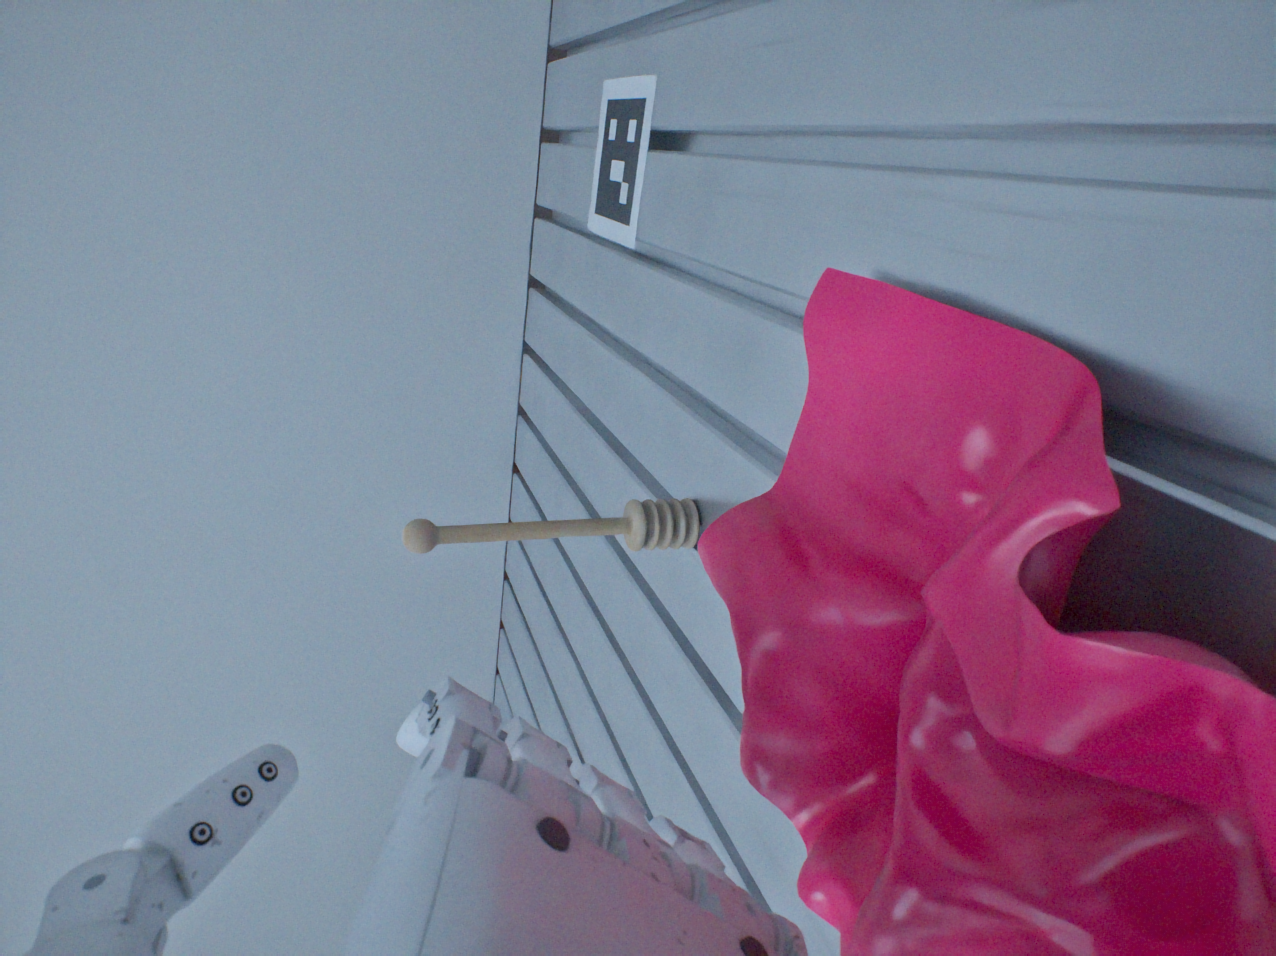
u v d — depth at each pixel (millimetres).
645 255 376
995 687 122
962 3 173
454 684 172
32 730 548
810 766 187
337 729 635
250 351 499
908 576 182
